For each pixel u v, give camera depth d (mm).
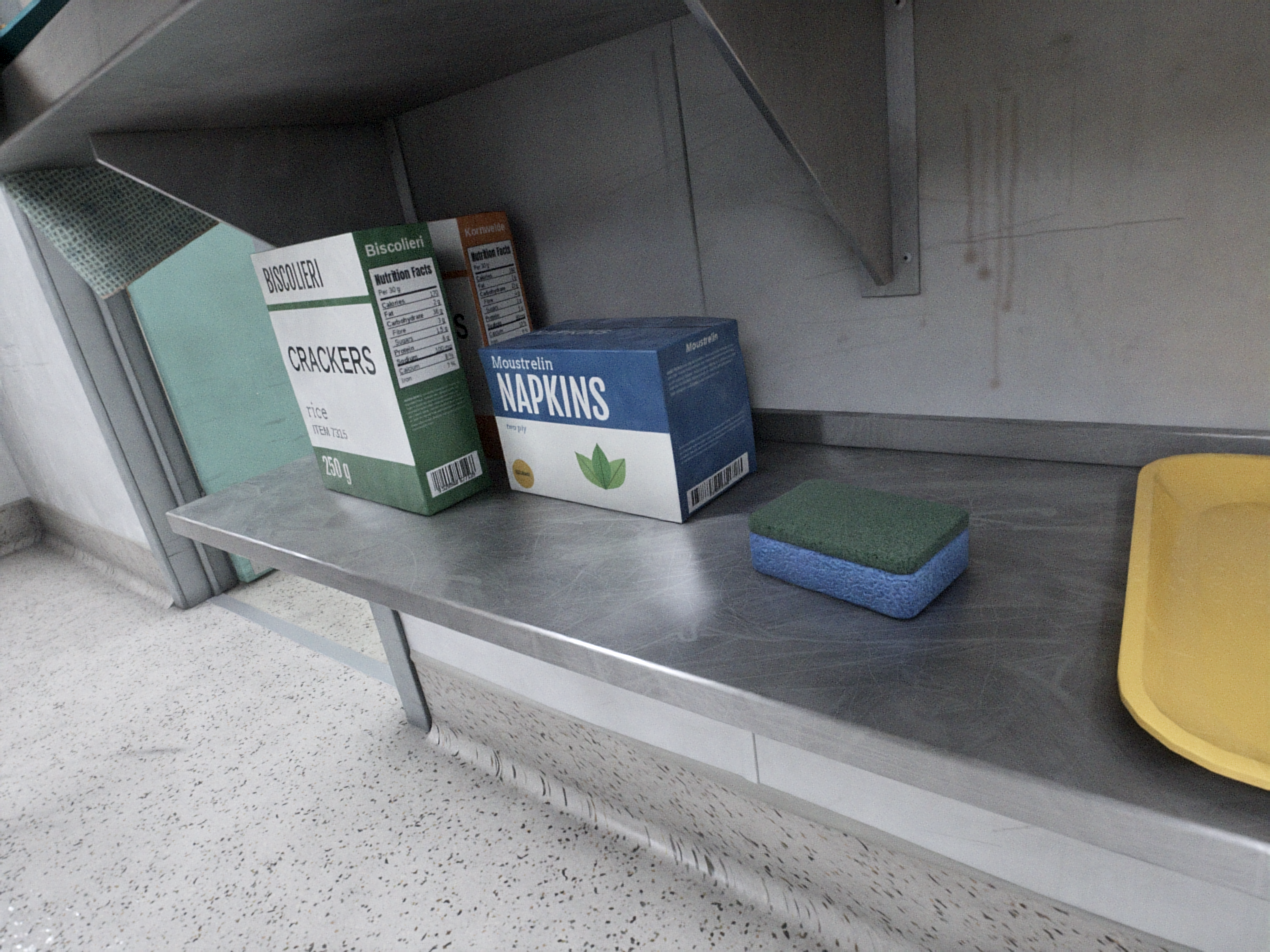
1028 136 412
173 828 1061
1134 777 229
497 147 649
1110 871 556
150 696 1417
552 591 409
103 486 1834
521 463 550
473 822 985
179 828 1060
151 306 1594
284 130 642
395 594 451
